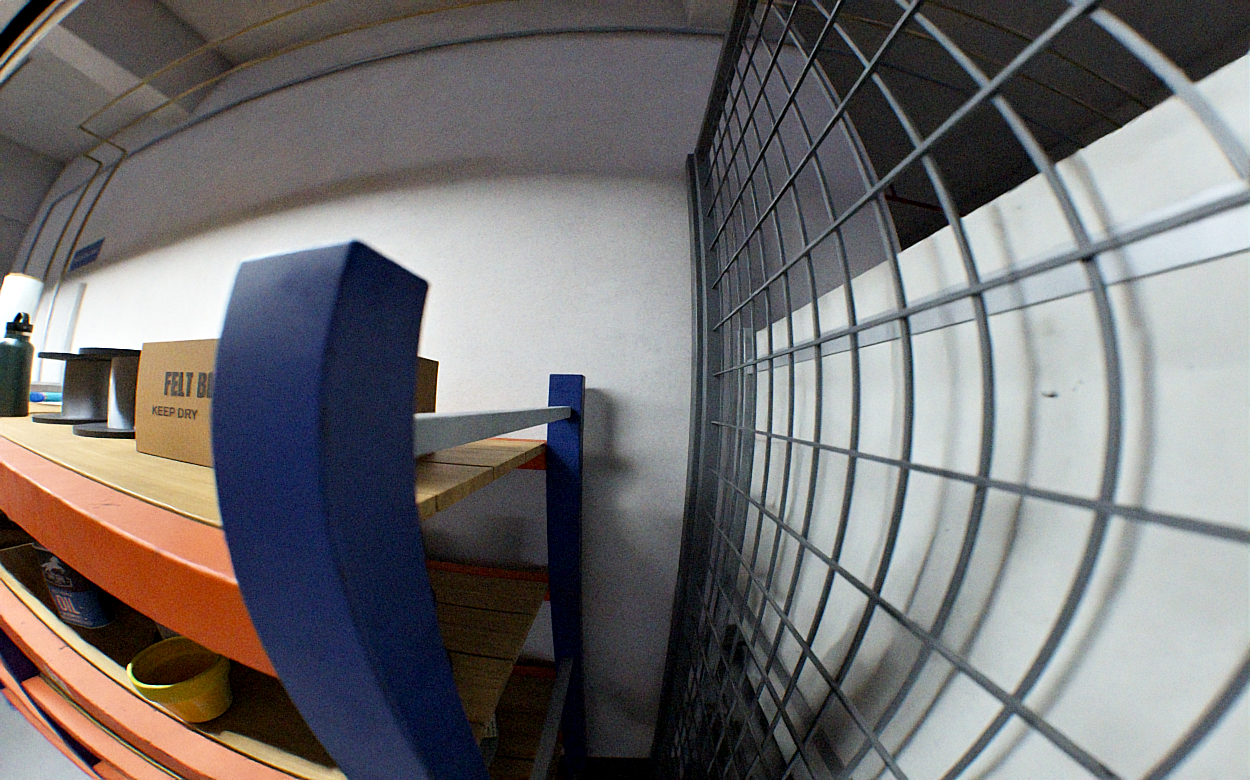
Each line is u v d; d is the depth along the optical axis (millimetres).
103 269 790
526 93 799
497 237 758
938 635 99
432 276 753
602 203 763
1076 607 51
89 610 159
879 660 162
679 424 726
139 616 216
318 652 75
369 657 76
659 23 837
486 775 108
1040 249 102
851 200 763
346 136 799
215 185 800
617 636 691
